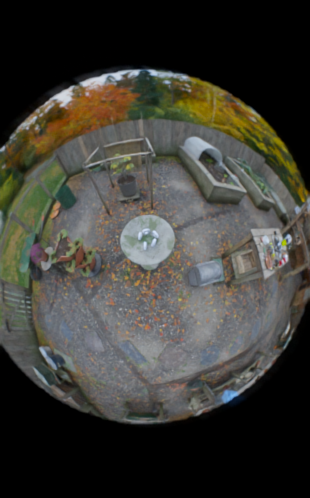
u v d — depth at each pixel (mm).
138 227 1074
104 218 2061
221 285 1395
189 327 1219
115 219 2017
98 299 1478
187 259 1620
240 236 1675
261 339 648
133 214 2026
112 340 1212
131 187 1869
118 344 1179
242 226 1751
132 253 957
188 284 1472
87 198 2393
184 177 2431
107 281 1586
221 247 1628
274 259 647
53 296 1501
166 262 1631
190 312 1308
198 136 2075
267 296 1068
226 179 1821
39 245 1093
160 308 1379
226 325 1114
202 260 1586
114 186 2442
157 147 2693
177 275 1542
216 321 1181
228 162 2486
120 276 1595
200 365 872
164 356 1054
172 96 4298
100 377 840
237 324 1061
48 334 1146
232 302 1250
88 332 1253
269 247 666
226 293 1331
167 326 1266
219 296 1327
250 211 1909
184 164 2648
